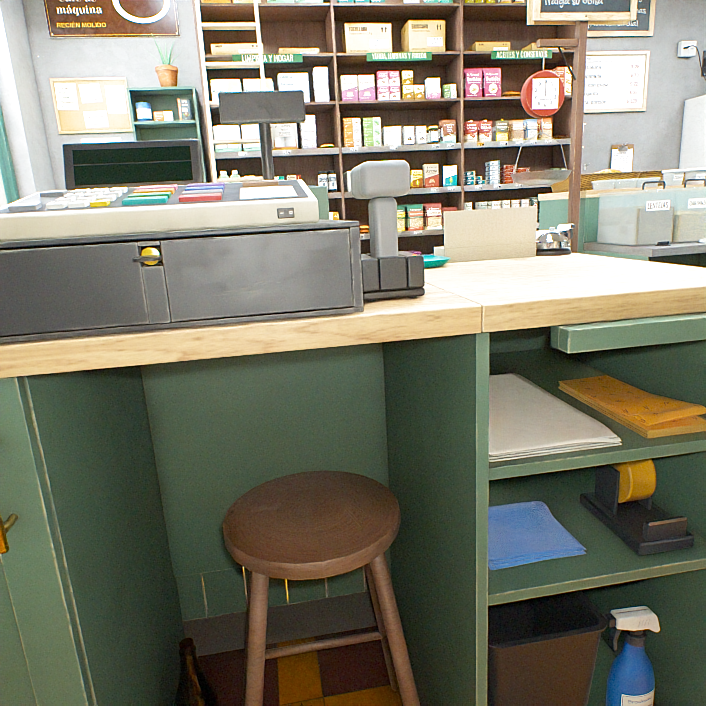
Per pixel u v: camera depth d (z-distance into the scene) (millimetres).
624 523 914
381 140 4561
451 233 1144
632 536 878
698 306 709
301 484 1028
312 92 4576
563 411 898
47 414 676
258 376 1227
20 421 620
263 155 861
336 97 4285
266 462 1279
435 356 866
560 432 818
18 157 3948
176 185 767
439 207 4672
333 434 1291
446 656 973
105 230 634
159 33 4294
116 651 847
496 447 780
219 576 1352
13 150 3933
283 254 612
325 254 620
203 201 664
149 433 1204
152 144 838
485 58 4555
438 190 4595
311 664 1351
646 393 955
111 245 580
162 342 606
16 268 570
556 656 891
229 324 625
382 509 926
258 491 1011
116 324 600
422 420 980
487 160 4955
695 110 5033
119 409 990
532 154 5011
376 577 870
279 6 4094
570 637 875
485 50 4447
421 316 649
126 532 960
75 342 591
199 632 1380
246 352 624
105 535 848
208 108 3849
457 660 907
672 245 2345
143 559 1054
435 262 1071
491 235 1159
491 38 4712
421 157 4851
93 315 594
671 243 2441
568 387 1013
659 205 2362
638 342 681
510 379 1076
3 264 567
